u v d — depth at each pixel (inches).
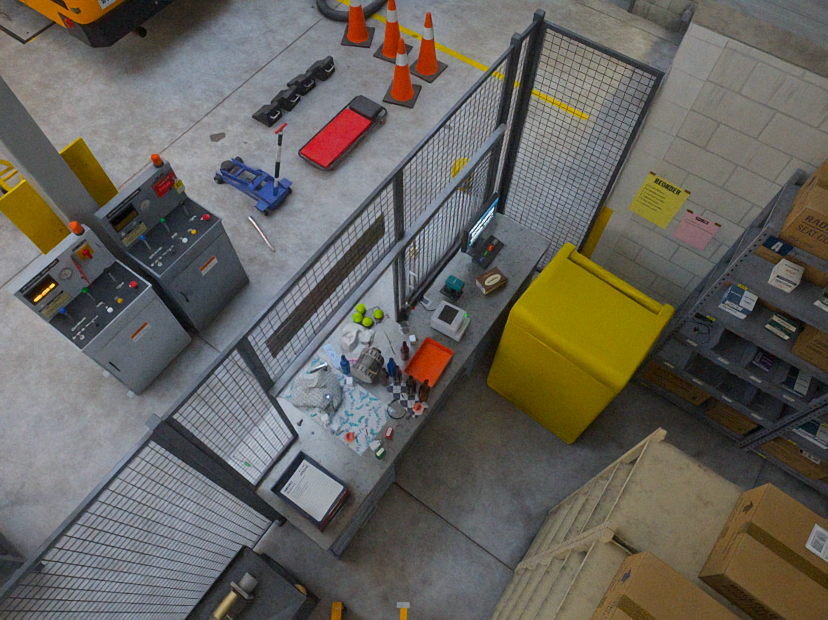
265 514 157.60
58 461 179.47
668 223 155.74
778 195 128.33
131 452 86.81
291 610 136.13
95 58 263.07
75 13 218.82
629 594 79.08
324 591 162.92
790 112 115.13
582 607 87.09
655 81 126.16
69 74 258.31
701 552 90.61
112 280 165.47
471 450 181.24
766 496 86.14
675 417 186.10
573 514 138.09
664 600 78.76
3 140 128.14
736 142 126.89
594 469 178.54
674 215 152.46
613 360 139.88
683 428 184.44
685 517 93.02
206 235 175.25
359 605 161.31
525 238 172.97
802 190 119.31
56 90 253.70
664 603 78.59
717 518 92.94
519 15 276.72
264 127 243.48
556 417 173.29
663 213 154.23
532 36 134.39
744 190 134.49
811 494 174.99
